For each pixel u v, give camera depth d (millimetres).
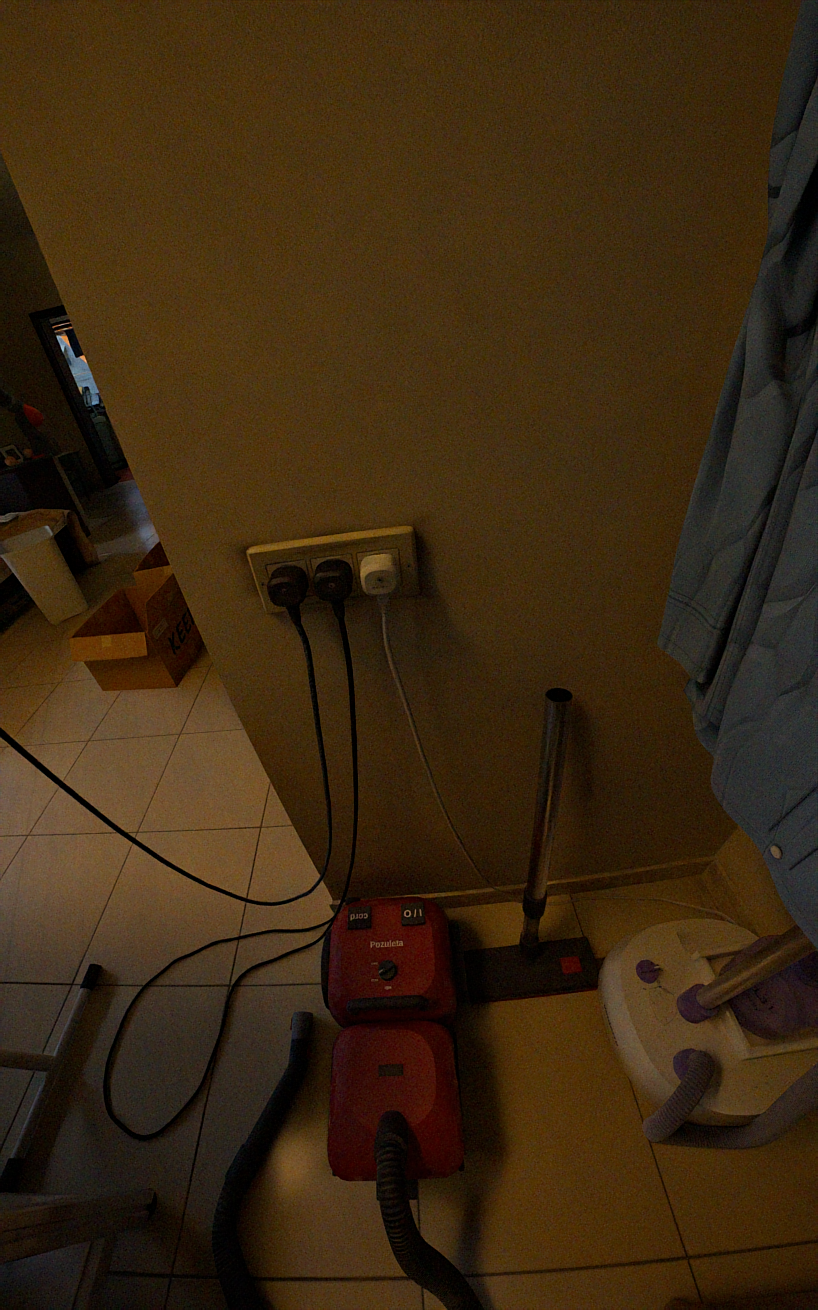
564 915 906
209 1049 771
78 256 270
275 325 304
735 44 214
